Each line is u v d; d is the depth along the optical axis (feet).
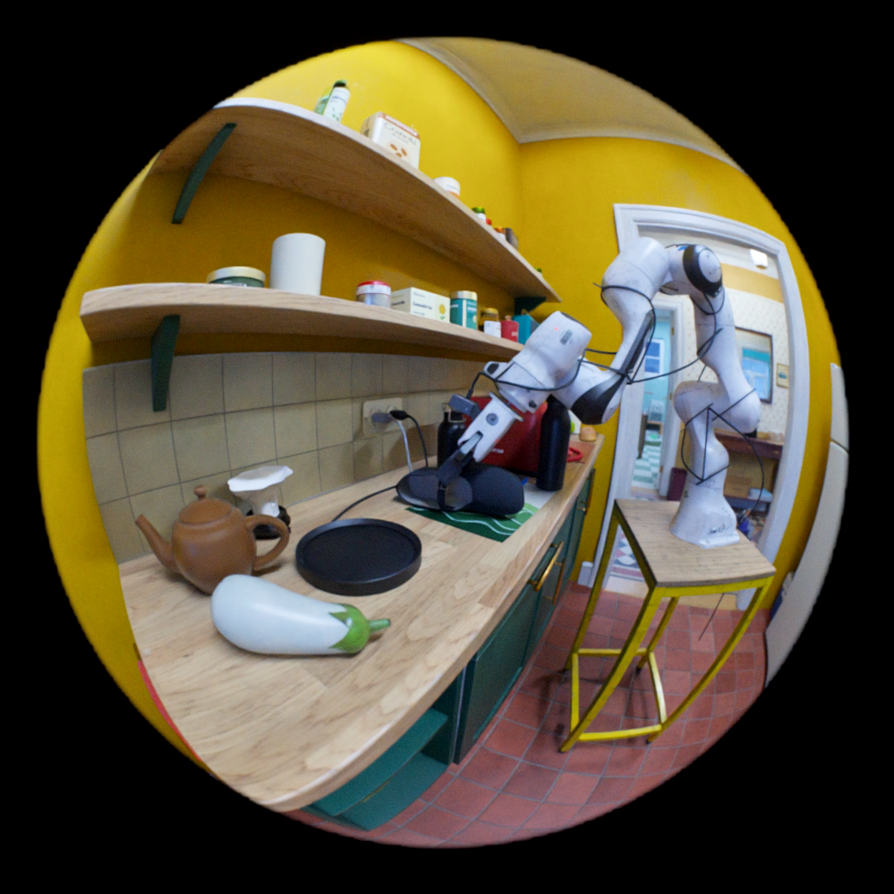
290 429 1.880
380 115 1.347
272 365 1.698
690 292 1.562
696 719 1.802
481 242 2.598
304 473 2.013
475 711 1.733
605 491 5.093
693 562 1.682
